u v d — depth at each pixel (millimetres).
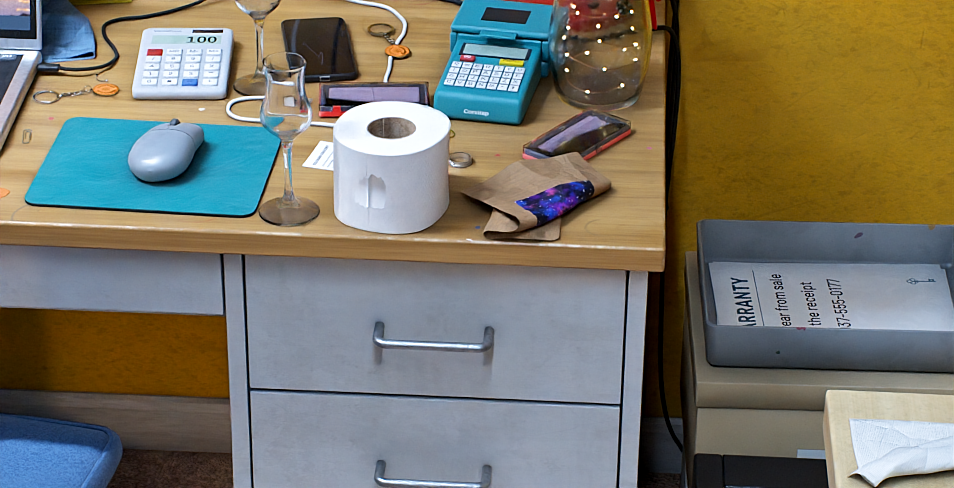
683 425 3085
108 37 2813
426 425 2561
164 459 3372
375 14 2875
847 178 3126
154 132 2526
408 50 2780
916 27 3017
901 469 1791
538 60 2696
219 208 2463
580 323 2487
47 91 2689
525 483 2590
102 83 2711
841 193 3137
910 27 3017
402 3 2902
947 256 3040
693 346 2893
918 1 2999
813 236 3033
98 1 2890
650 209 2477
